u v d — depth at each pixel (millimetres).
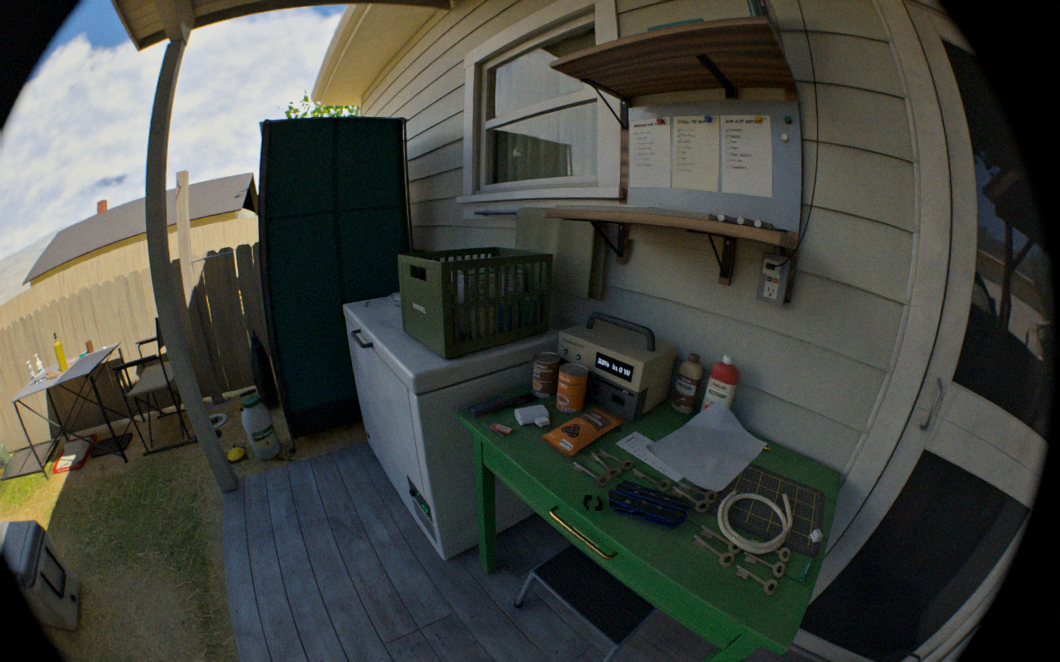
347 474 1595
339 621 832
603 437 780
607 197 985
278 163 1322
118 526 736
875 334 466
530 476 660
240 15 727
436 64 1669
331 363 1795
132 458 1240
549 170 1390
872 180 388
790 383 675
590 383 928
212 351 2052
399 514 1383
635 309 1050
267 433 1571
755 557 401
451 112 1633
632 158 894
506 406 914
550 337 1124
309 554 1086
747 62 430
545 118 1310
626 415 844
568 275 1139
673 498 549
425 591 1021
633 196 932
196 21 574
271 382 2096
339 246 1663
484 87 1426
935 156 199
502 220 1489
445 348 912
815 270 573
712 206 745
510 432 802
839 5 208
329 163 1490
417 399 872
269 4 791
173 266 1675
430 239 2123
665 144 795
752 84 520
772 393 718
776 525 454
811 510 459
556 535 1304
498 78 1474
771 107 521
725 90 598
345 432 1959
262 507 1264
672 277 916
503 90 1483
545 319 1130
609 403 885
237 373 2233
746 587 355
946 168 182
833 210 502
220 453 1263
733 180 675
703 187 748
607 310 1141
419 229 2246
